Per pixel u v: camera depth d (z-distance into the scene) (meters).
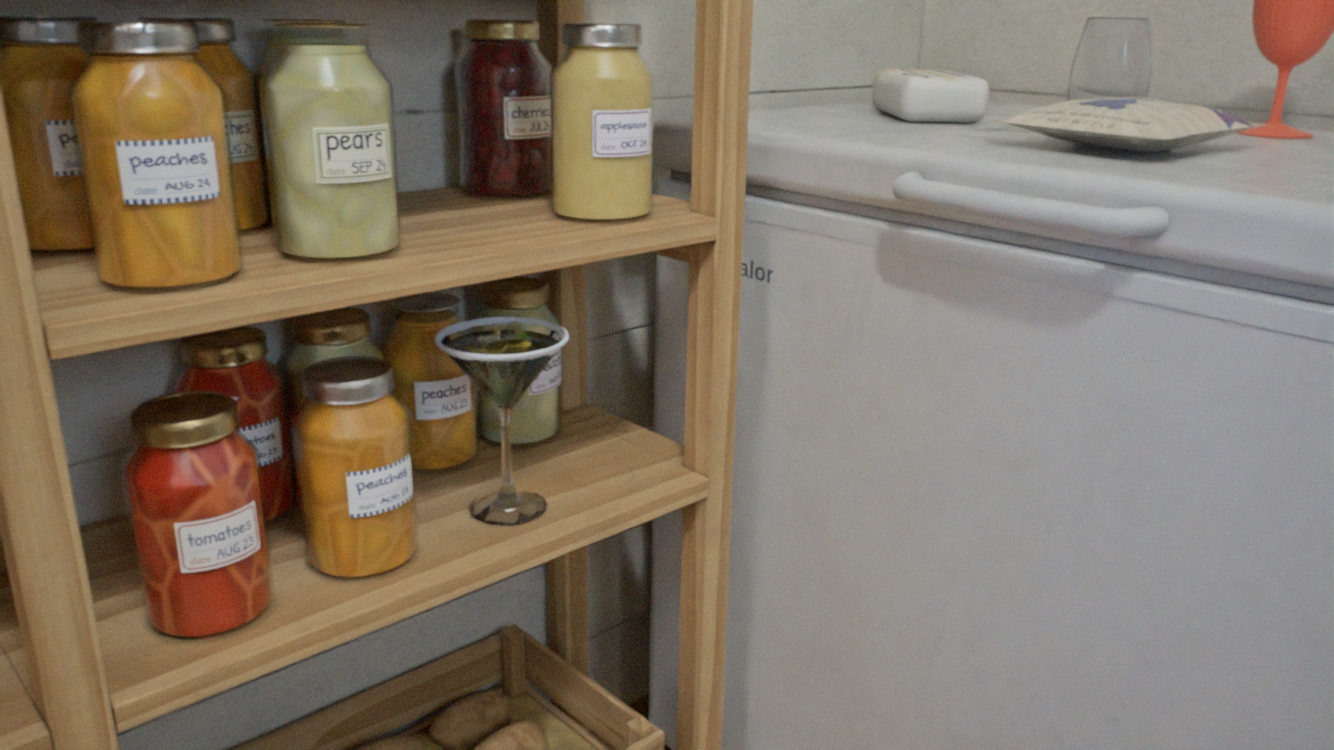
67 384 0.926
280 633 0.805
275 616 0.827
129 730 1.047
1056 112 0.960
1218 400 0.793
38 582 0.666
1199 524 0.823
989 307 0.921
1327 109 1.252
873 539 1.075
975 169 0.901
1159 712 0.881
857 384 1.048
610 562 1.457
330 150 0.763
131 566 0.895
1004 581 0.968
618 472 1.094
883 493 1.052
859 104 1.395
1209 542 0.820
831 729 1.178
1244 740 0.832
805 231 1.057
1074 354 0.871
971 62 1.580
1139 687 0.890
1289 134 1.106
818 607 1.153
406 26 1.057
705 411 1.070
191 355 0.914
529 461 1.116
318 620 0.823
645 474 1.091
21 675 0.748
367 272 0.771
